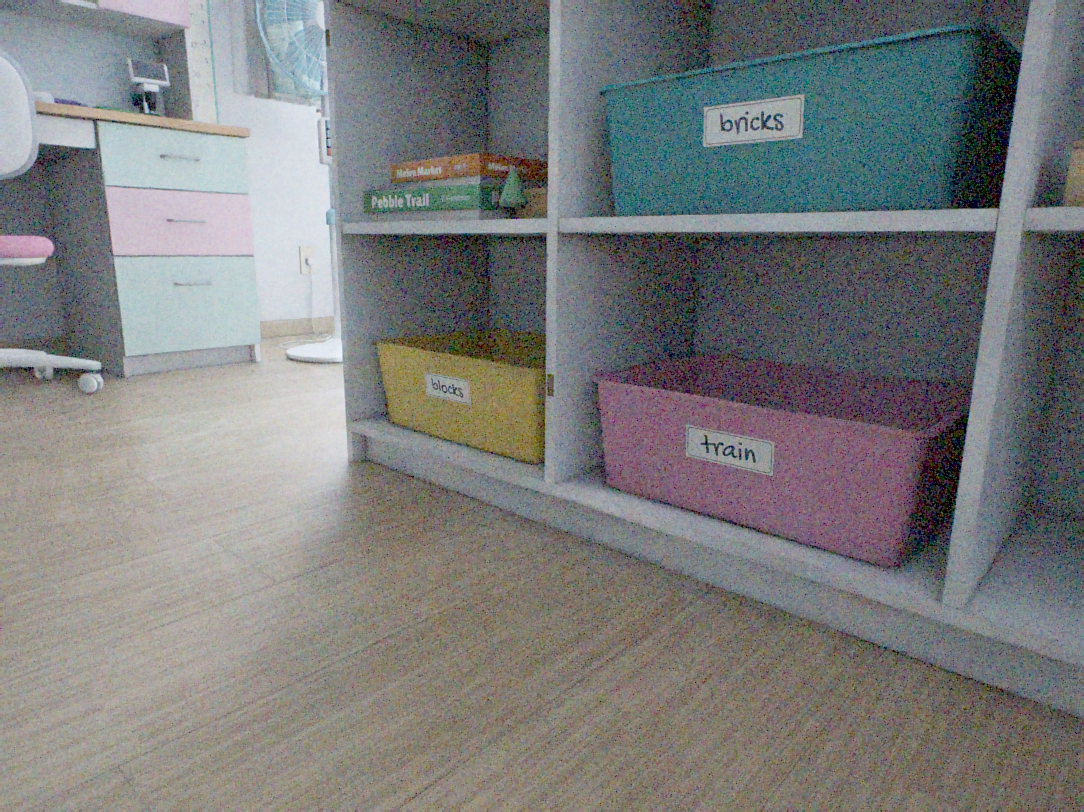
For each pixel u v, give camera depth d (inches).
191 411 65.90
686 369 42.92
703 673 26.35
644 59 37.83
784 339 42.02
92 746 22.20
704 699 24.84
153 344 82.45
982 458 23.87
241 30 101.52
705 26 41.64
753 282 42.76
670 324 43.88
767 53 40.05
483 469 41.42
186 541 37.41
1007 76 27.05
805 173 27.67
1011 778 21.29
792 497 30.10
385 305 51.05
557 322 35.88
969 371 35.75
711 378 44.05
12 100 59.69
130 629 28.90
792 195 28.21
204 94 104.10
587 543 37.71
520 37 51.94
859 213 25.35
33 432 58.15
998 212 22.56
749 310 43.22
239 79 102.43
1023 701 24.92
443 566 34.84
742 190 29.55
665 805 20.11
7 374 82.86
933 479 29.07
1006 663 25.28
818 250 39.86
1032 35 21.21
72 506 42.14
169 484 46.12
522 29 50.22
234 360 91.86
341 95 45.98
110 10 85.11
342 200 47.21
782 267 41.41
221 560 35.23
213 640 28.17
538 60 51.15
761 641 28.53
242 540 37.61
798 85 27.06
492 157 42.19
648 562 35.53
